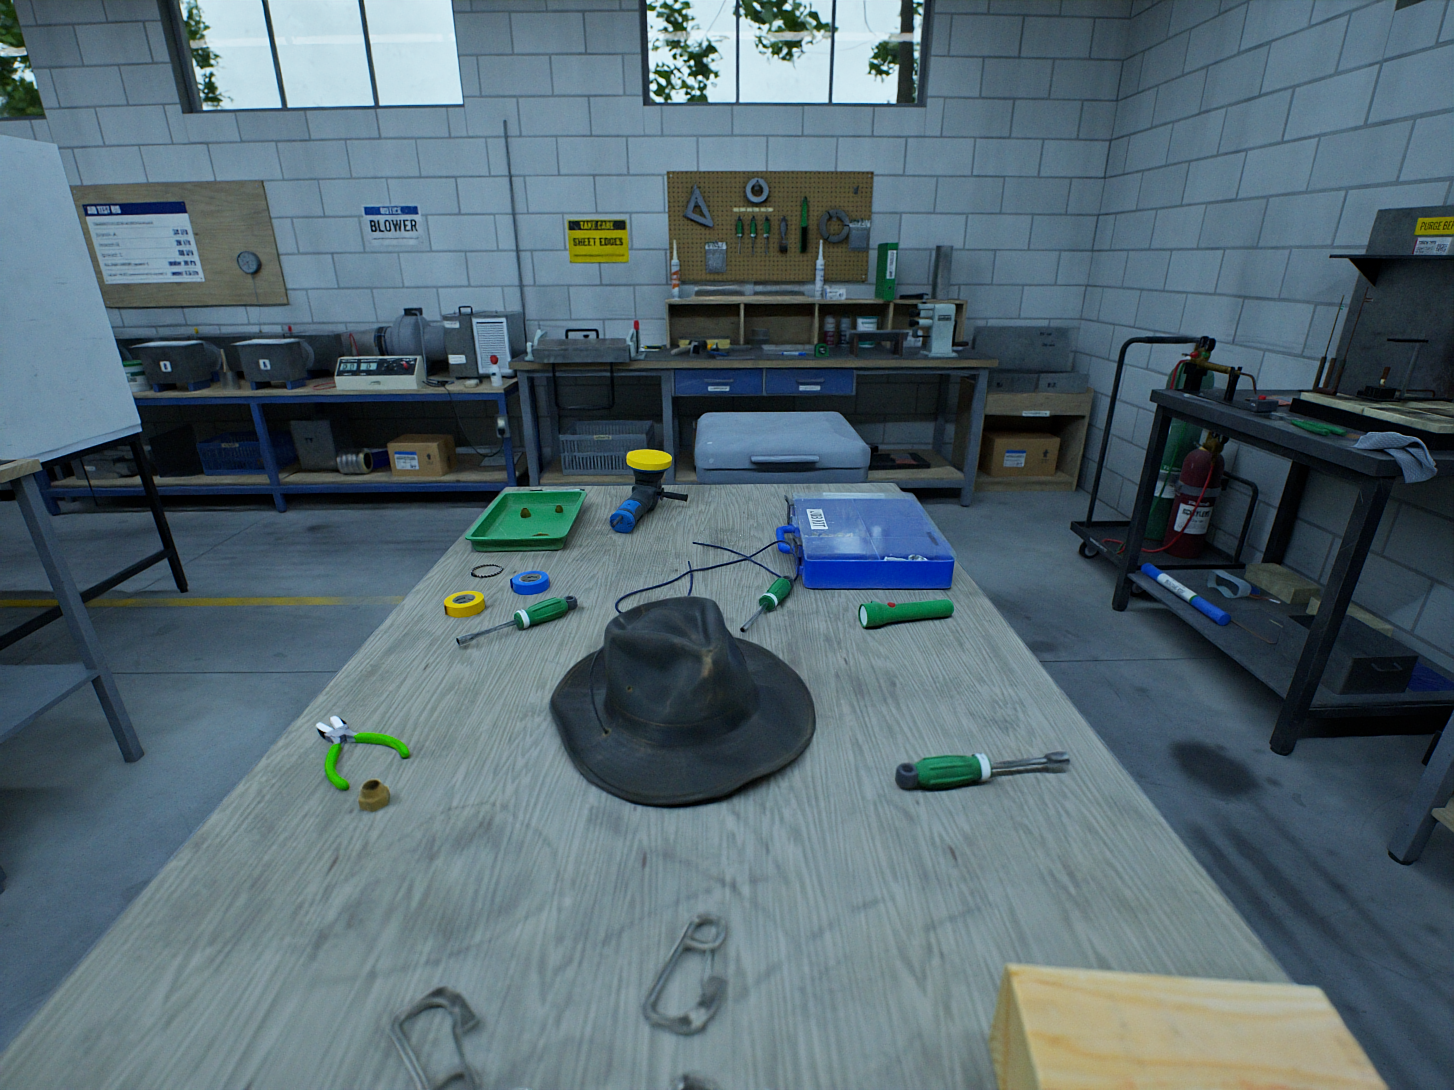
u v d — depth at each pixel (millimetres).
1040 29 3736
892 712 883
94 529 3754
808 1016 525
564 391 4441
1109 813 717
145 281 4100
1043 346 4280
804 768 786
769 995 540
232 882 637
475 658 1006
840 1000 536
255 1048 499
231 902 616
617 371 3703
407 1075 484
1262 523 2893
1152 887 630
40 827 1740
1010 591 3014
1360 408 1927
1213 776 1920
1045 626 2724
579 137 3894
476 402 4455
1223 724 2137
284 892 627
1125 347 2998
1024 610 2850
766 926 598
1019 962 564
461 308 4232
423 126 3850
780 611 1139
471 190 3983
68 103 3746
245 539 3607
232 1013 522
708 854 672
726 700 792
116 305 4148
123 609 2871
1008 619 2779
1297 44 2637
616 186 3994
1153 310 3606
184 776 1927
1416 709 1954
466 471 4127
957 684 941
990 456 4309
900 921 601
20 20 3587
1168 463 3033
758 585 1230
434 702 905
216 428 4475
